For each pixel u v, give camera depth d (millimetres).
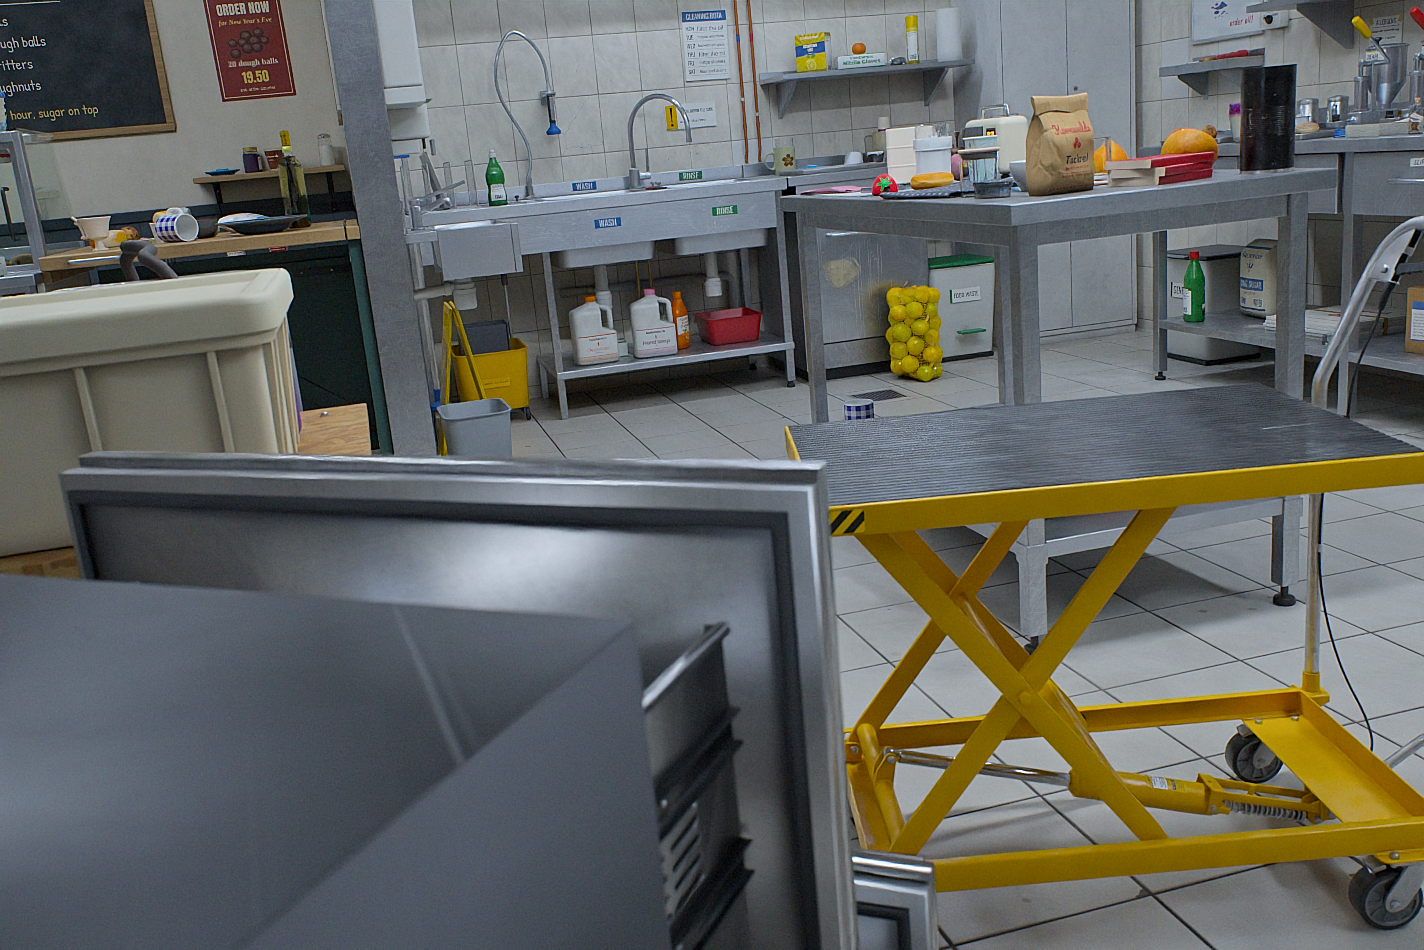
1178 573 2941
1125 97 5898
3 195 3569
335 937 356
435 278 5700
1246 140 2492
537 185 5712
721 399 5475
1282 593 2701
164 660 527
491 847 428
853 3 5929
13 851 381
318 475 869
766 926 807
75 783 422
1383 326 4248
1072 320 6076
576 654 492
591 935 493
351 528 857
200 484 902
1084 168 2442
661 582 771
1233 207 2461
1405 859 1593
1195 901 1727
